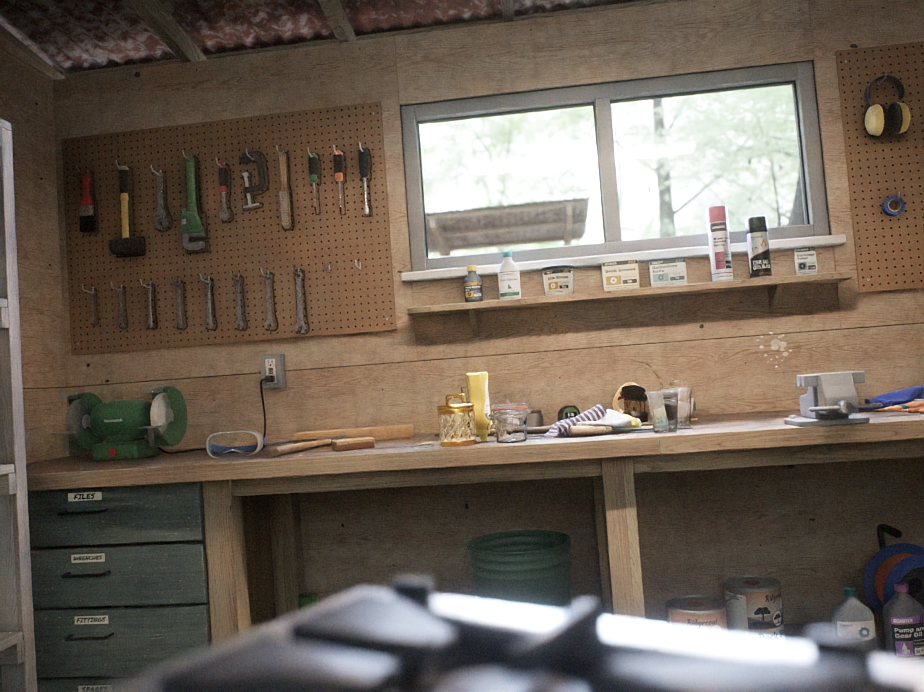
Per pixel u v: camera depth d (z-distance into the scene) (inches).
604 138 98.97
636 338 97.03
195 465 76.84
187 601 78.79
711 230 92.49
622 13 98.84
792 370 94.74
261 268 99.31
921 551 86.59
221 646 18.76
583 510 97.00
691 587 95.11
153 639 79.05
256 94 104.13
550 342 98.26
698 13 97.72
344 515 100.50
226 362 103.13
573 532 97.03
